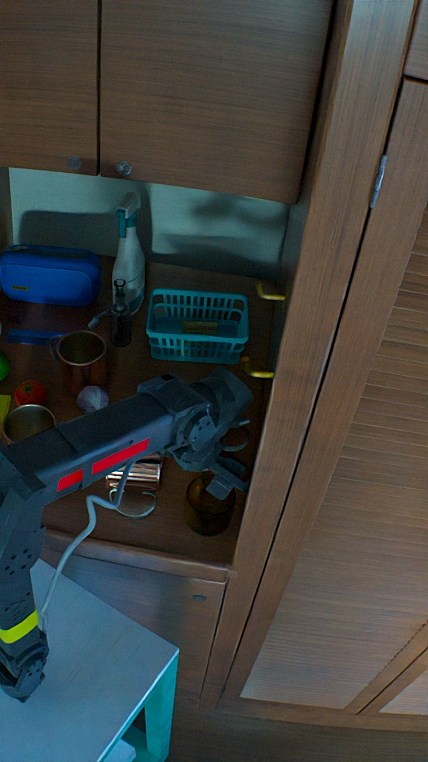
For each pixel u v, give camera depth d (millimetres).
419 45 419
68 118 932
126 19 811
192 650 1276
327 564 943
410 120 462
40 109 925
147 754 1384
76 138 956
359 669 1248
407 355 632
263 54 827
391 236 538
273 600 1048
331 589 1001
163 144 947
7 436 1047
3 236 1443
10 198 1437
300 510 844
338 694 1397
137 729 1438
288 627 1121
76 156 979
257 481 811
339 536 884
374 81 445
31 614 665
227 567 960
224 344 1253
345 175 505
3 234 1441
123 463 646
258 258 1588
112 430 625
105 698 801
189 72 860
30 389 1146
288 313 617
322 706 1471
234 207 1497
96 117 927
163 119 917
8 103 922
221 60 841
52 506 1027
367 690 1347
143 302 1410
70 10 807
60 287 1320
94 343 1211
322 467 772
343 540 883
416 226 527
